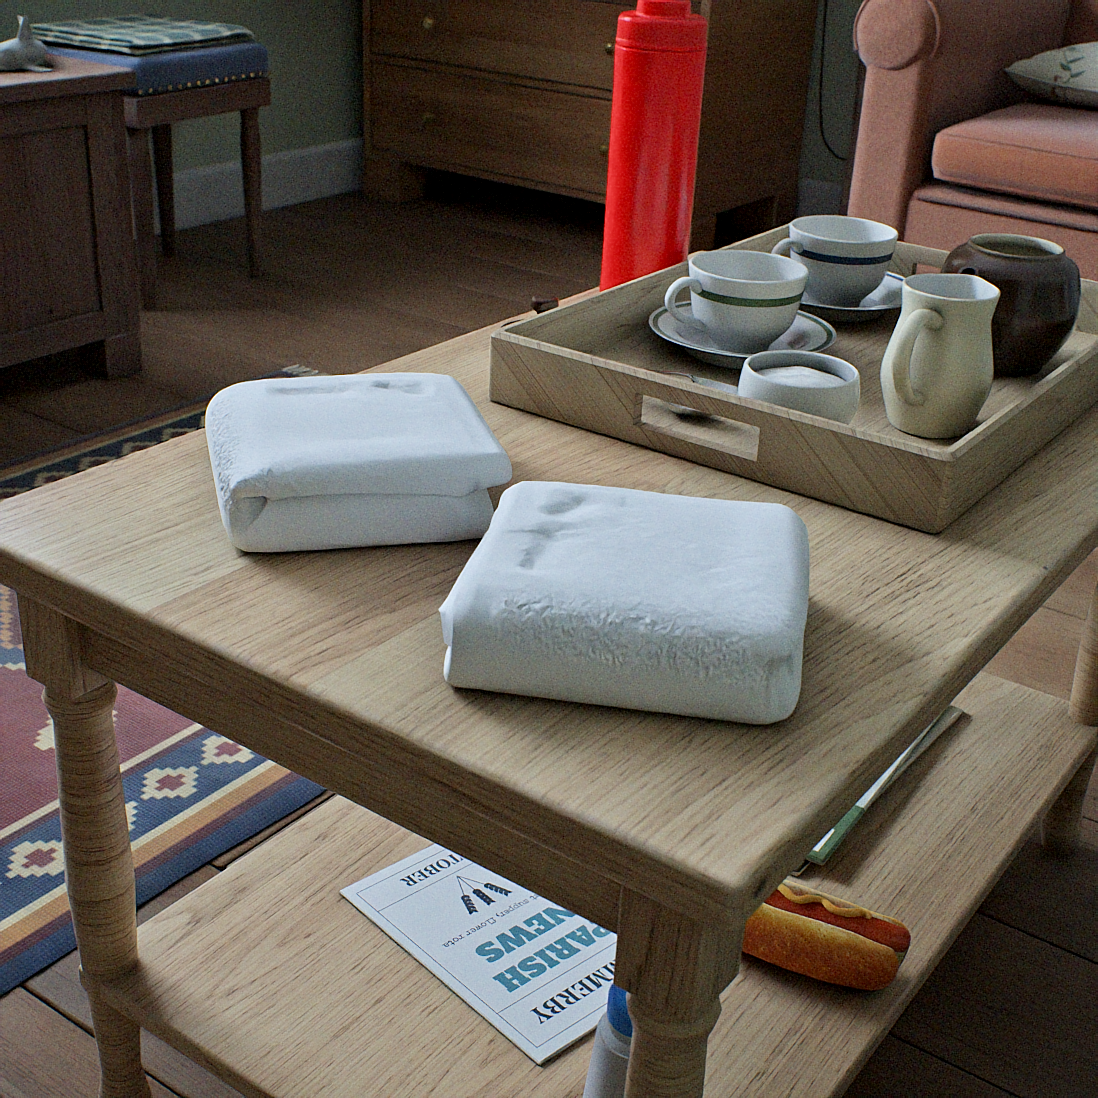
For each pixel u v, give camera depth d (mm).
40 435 2120
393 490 790
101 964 941
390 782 718
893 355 918
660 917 624
